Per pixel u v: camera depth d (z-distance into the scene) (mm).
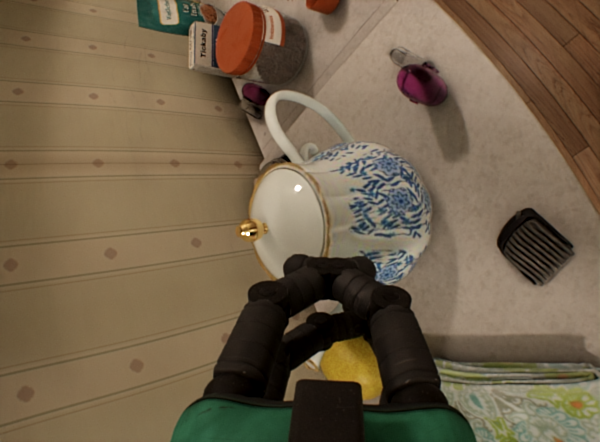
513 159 237
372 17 351
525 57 800
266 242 236
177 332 333
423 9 281
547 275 216
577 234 201
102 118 411
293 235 219
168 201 411
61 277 288
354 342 325
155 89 498
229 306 387
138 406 270
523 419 201
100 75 444
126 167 398
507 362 239
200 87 566
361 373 302
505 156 242
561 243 204
